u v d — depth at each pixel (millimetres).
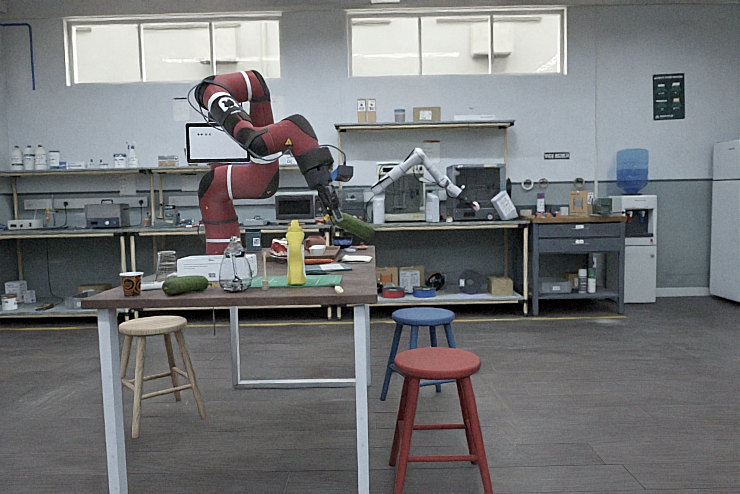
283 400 2808
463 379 1827
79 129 5229
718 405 2612
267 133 1640
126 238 5311
